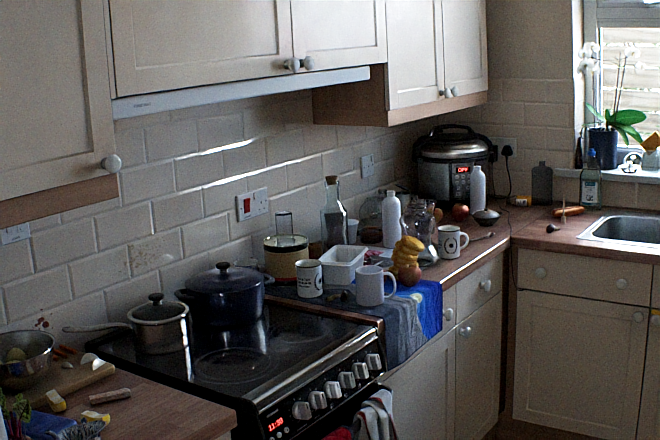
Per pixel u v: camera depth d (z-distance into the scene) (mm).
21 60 1349
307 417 1661
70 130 1463
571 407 2697
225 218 2315
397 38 2451
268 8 1914
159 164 2072
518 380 2801
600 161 3004
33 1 1353
